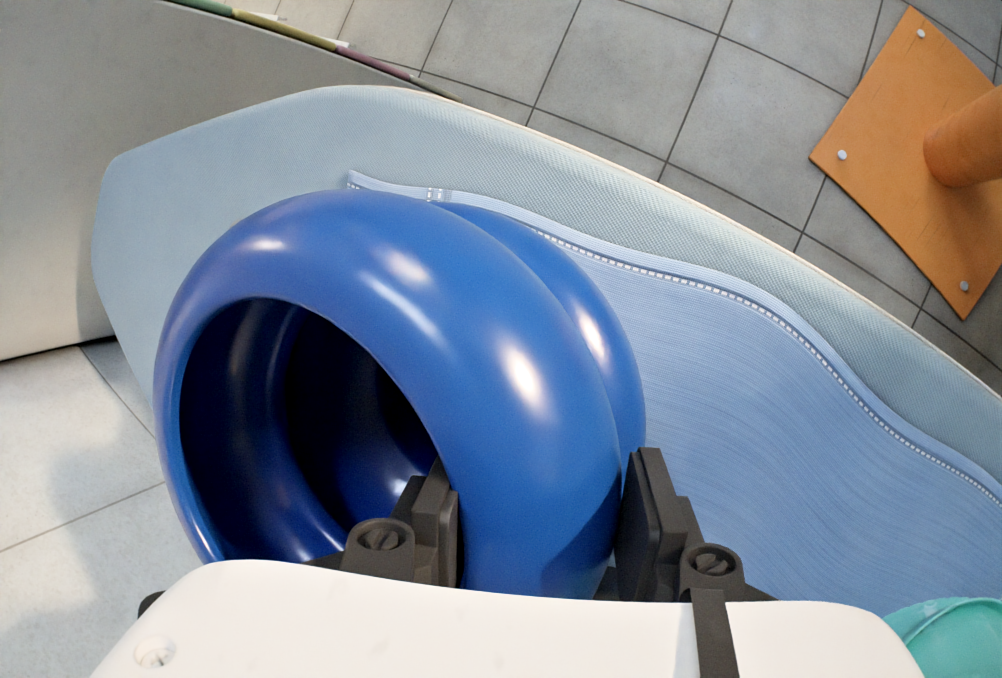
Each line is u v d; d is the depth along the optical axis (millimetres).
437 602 58
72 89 391
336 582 60
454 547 109
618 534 132
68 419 456
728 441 235
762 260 218
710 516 244
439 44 1132
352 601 57
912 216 783
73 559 327
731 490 237
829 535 218
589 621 55
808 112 847
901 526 200
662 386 243
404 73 876
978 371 766
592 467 114
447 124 267
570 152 252
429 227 120
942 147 649
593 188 243
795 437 220
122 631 300
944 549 189
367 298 111
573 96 1037
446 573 103
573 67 1024
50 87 365
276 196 322
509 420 107
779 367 219
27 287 450
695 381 236
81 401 490
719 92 915
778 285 216
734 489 237
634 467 122
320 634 51
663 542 94
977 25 609
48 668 232
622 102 999
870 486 206
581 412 115
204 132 344
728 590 79
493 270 118
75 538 345
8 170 366
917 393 193
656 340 241
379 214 121
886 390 200
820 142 840
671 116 965
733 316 224
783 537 229
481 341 108
